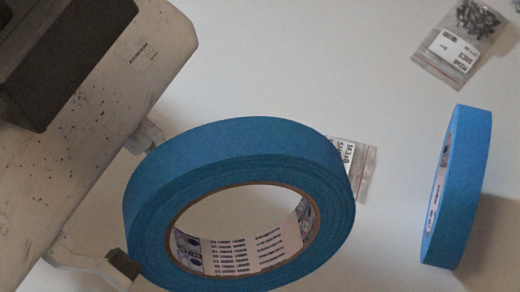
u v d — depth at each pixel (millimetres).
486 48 853
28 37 364
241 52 856
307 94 839
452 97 836
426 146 818
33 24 368
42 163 493
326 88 841
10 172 486
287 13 871
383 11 871
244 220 793
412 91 839
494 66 848
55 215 490
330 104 835
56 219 490
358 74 846
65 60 377
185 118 830
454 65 846
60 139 499
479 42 858
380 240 786
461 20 860
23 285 773
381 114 830
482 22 859
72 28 375
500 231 787
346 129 825
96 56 389
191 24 537
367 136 822
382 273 774
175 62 530
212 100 837
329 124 827
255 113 832
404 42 858
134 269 510
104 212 797
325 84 842
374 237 787
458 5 873
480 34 855
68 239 498
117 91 514
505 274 773
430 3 874
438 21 867
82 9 377
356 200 798
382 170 810
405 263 778
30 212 486
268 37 861
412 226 790
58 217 491
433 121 827
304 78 845
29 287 772
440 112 831
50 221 489
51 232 489
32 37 364
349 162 809
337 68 848
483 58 852
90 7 380
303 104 835
